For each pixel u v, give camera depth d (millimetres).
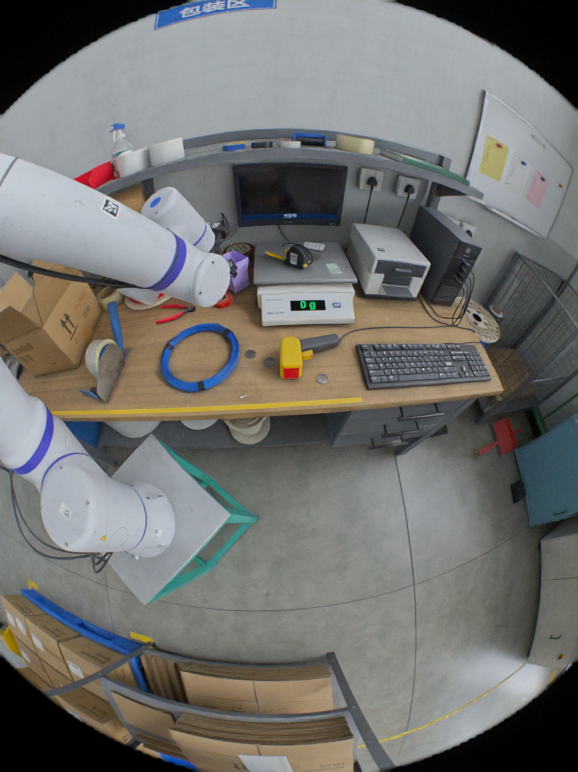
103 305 726
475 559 935
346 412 721
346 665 663
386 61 221
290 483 1223
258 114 462
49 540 852
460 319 695
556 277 903
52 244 136
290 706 383
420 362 615
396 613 828
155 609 793
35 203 87
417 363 613
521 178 485
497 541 969
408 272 656
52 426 312
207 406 559
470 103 274
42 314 415
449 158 550
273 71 305
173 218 389
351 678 602
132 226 214
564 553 581
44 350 499
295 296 667
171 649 660
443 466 1259
